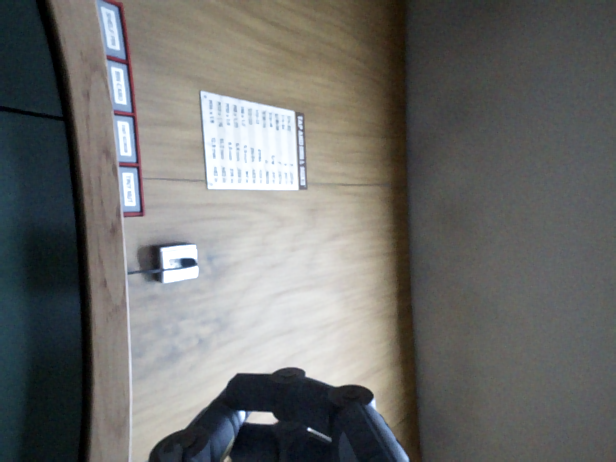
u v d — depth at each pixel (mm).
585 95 1386
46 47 368
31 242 356
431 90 1791
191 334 1100
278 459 157
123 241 396
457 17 1689
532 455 1605
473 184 1669
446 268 1788
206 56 1133
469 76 1659
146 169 1010
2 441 356
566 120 1421
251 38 1245
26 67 358
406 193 1915
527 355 1566
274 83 1311
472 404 1752
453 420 1829
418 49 1831
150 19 1025
